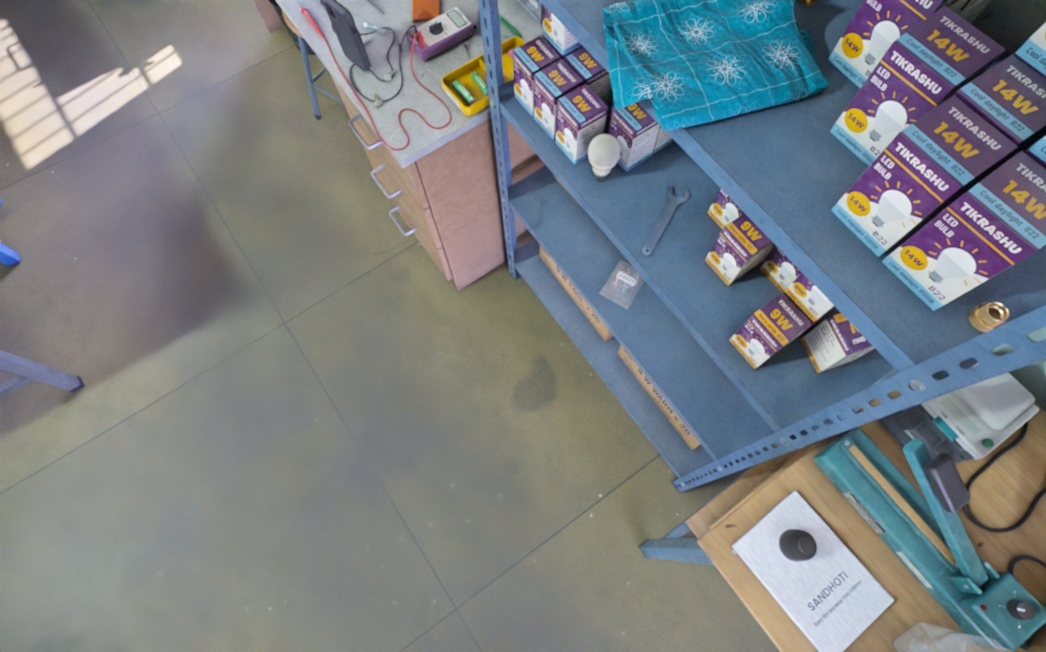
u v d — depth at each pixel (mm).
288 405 1828
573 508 1710
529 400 1823
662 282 1037
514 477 1743
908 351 611
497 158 1387
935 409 910
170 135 2192
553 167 1135
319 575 1656
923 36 584
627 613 1611
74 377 1837
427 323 1917
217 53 2327
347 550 1678
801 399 960
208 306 1948
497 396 1829
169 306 1951
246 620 1619
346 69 1317
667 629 1596
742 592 898
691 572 1645
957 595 851
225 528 1703
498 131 1274
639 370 1654
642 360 1363
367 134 1539
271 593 1641
